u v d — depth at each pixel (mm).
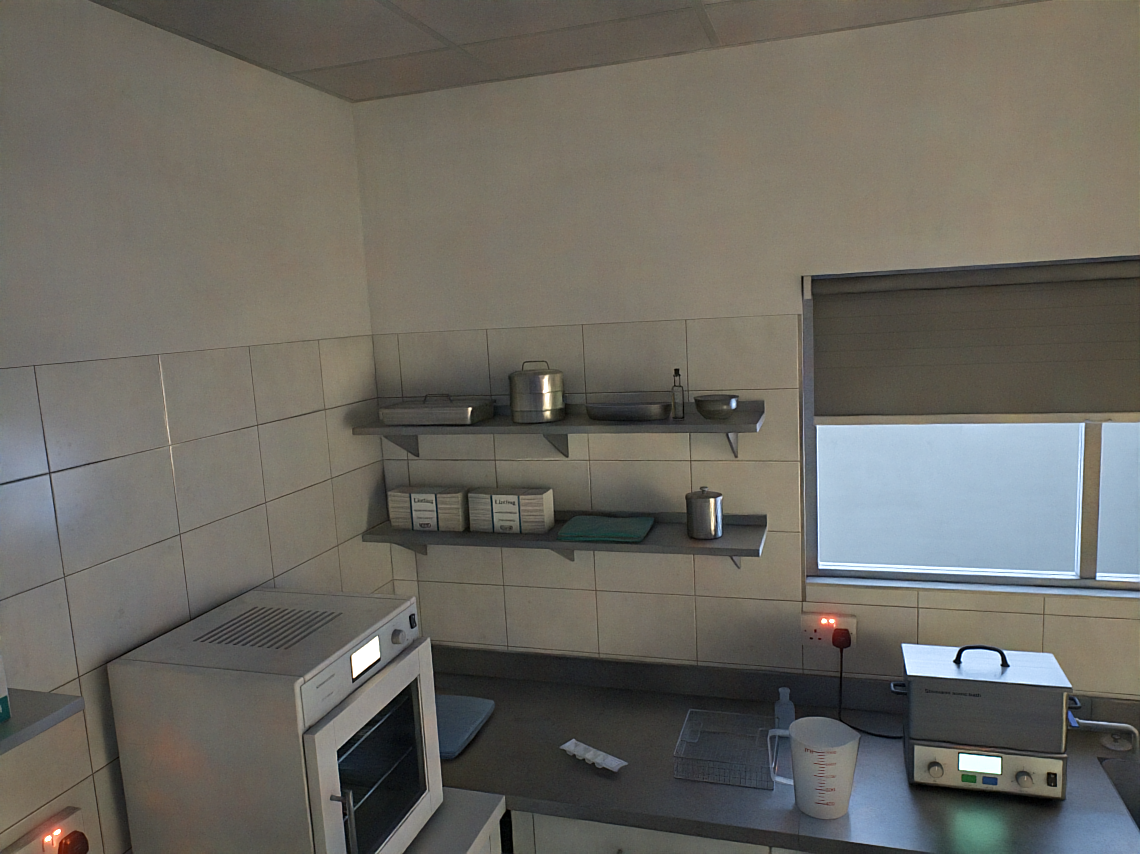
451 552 2688
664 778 2066
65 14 1606
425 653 1909
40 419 1550
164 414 1835
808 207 2205
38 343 1547
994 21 2014
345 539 2507
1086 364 2087
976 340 2156
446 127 2476
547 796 2017
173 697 1590
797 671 2402
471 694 2578
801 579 2361
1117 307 2051
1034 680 1862
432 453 2655
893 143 2120
